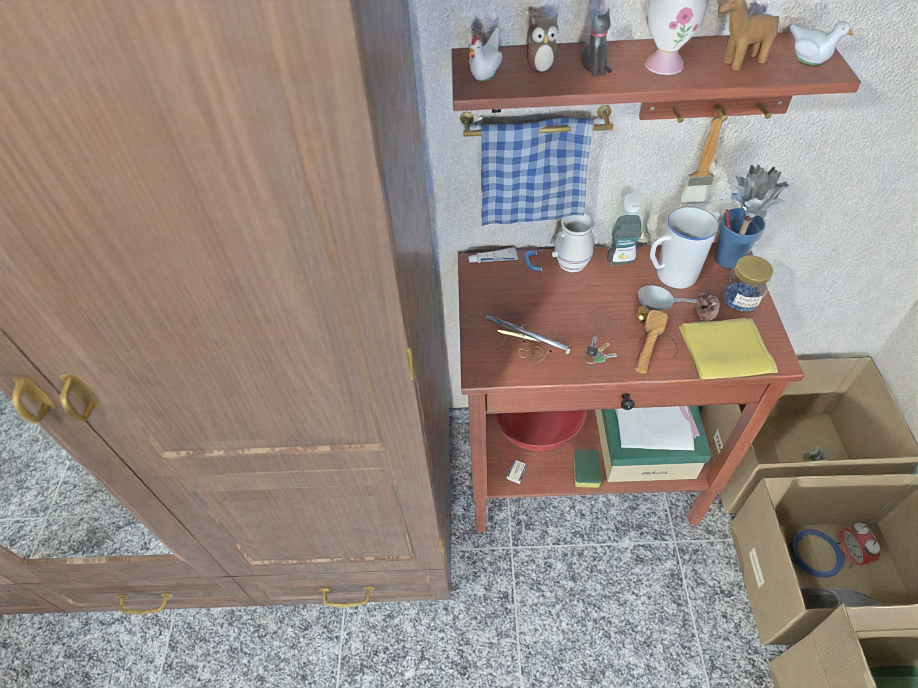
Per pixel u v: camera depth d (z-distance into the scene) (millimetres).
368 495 1200
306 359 871
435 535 1349
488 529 1889
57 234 691
